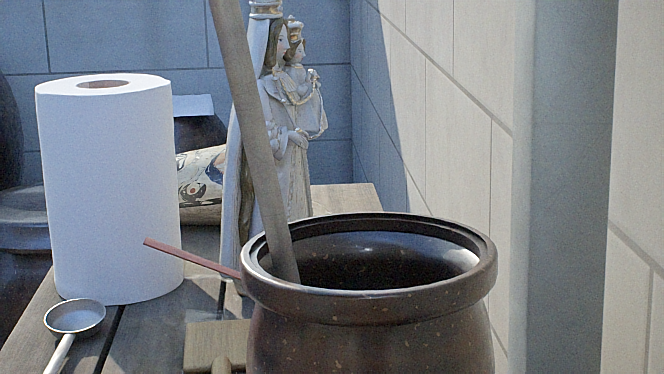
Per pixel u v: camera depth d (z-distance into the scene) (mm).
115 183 937
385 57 1736
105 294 963
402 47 1501
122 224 948
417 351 537
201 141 2121
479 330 568
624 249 563
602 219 370
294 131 958
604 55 354
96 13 2472
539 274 374
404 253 645
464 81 1020
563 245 372
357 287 661
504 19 832
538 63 353
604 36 352
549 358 383
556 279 375
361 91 2250
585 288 377
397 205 1647
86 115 917
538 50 352
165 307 961
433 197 1257
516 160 384
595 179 366
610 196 584
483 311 582
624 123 555
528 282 375
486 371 574
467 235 615
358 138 2386
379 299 518
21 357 860
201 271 1054
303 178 1009
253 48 944
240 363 821
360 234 654
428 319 530
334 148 2598
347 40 2527
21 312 1551
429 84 1252
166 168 971
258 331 574
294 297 530
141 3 2472
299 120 988
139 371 828
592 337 382
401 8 1494
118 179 937
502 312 885
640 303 541
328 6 2502
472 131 988
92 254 954
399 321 523
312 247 640
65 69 2503
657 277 515
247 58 530
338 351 536
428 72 1256
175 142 2092
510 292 403
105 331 909
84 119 918
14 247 1539
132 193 945
